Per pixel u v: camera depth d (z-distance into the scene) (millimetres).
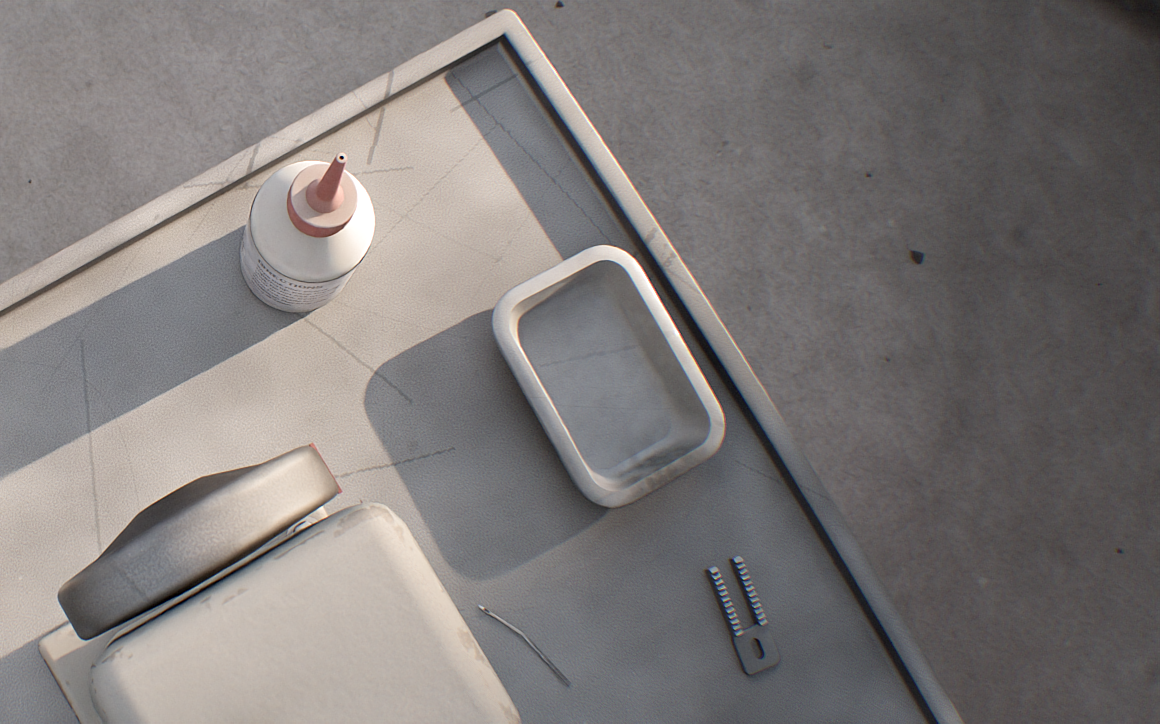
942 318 1491
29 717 649
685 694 651
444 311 692
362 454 676
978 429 1463
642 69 1553
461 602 661
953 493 1447
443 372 685
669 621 658
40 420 680
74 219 1512
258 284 667
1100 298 1497
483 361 687
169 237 700
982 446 1459
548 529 668
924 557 1432
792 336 1486
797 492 666
